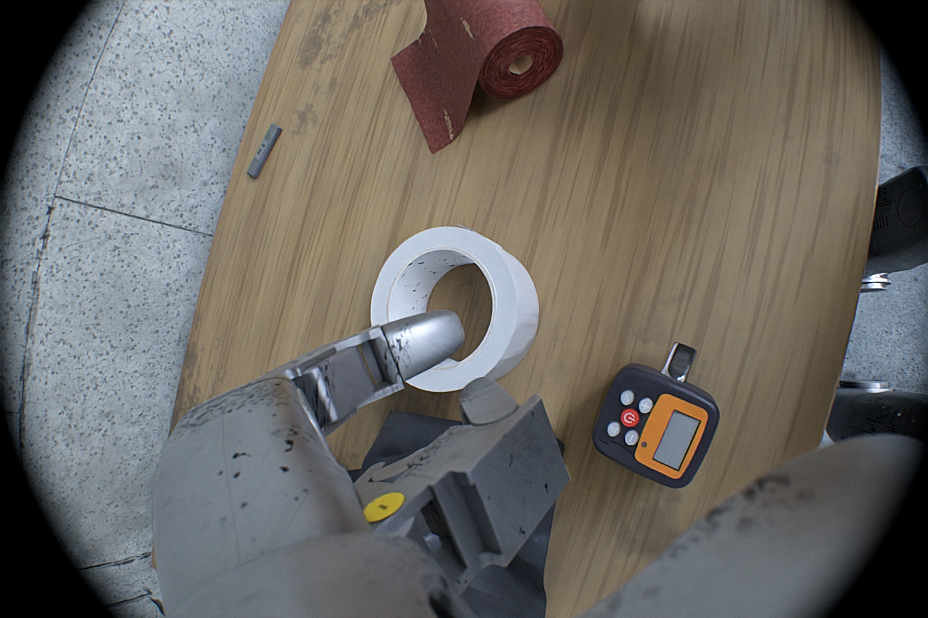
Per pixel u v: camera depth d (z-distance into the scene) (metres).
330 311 0.370
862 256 0.215
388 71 0.375
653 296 0.262
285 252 0.402
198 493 0.069
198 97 0.445
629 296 0.268
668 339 0.255
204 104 0.454
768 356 0.231
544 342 0.287
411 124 0.356
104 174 0.381
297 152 0.412
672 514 0.242
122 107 0.378
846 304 0.216
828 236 0.224
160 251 0.452
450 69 0.326
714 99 0.258
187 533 0.063
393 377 0.162
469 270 0.317
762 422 0.228
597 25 0.297
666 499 0.245
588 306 0.278
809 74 0.234
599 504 0.260
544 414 0.113
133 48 0.368
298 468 0.075
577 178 0.291
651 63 0.277
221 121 0.478
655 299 0.261
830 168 0.226
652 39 0.279
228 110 0.482
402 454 0.286
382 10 0.389
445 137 0.338
